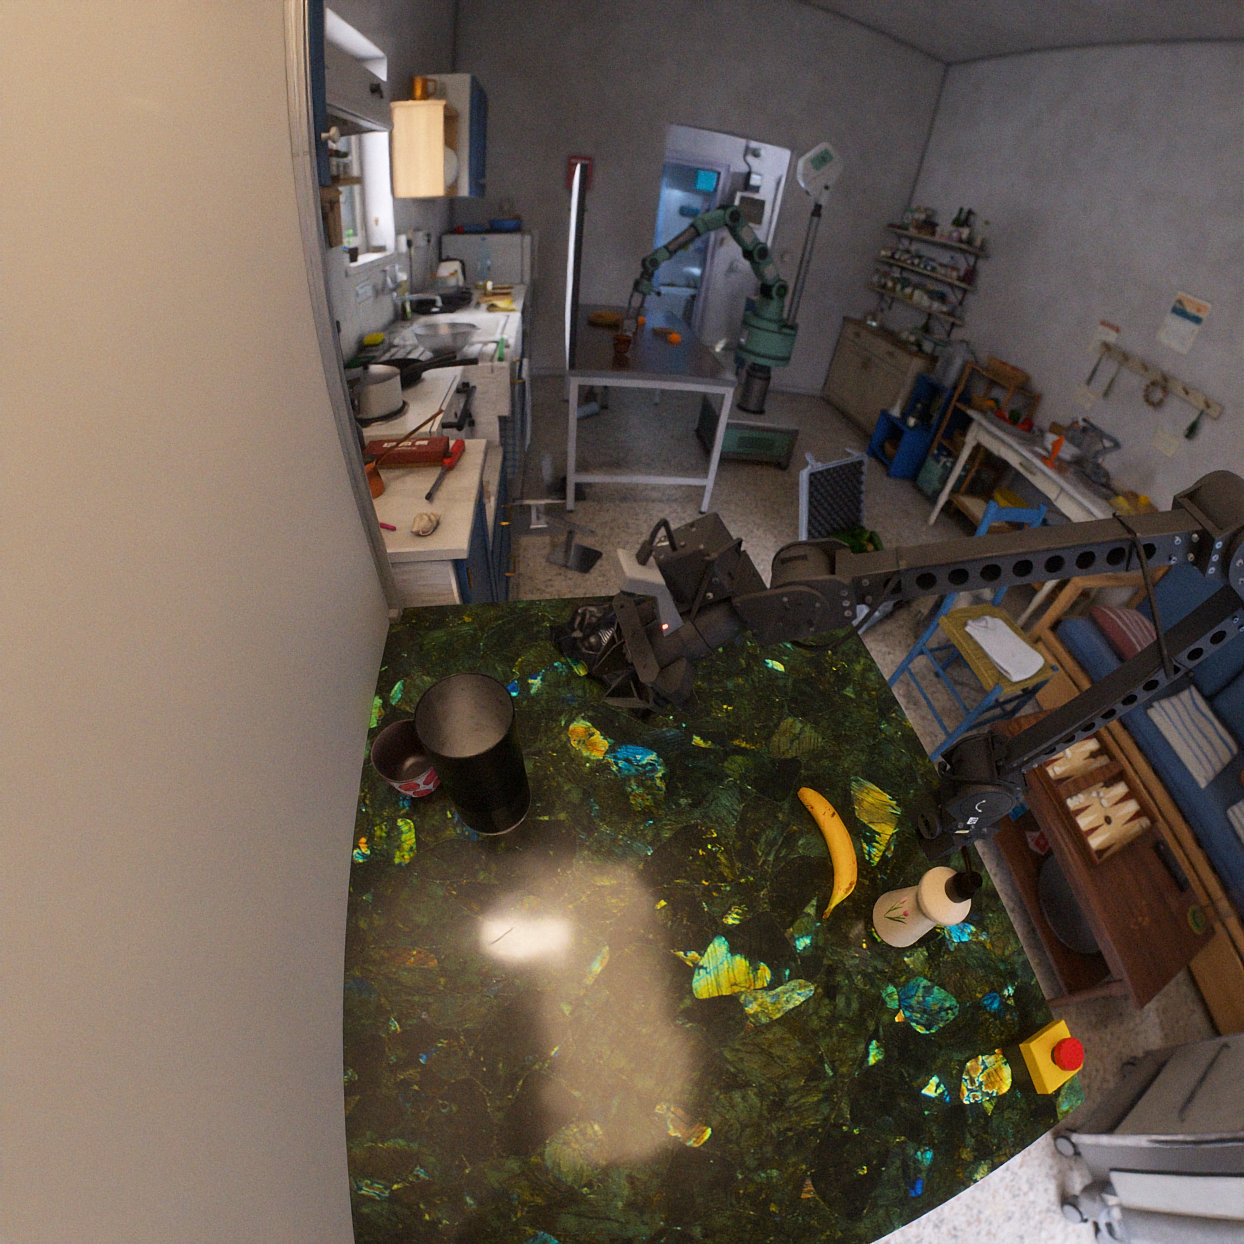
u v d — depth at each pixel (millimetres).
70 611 159
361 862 502
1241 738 1329
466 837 552
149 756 212
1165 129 1168
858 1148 344
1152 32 909
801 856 592
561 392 3672
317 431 481
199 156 188
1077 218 1871
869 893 561
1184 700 1460
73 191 107
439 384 1308
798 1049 424
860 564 393
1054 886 1175
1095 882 937
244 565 342
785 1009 455
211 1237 110
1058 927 1081
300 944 344
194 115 167
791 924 527
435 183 1626
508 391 1600
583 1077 386
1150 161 1324
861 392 3849
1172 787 1264
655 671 424
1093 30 1141
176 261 203
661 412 3588
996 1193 676
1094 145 1574
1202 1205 310
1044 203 2042
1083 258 1930
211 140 193
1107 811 1084
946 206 2818
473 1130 330
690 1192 312
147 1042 145
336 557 552
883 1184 314
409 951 445
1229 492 240
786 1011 454
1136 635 1567
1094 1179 600
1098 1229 538
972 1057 410
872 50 2220
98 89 91
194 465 266
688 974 477
